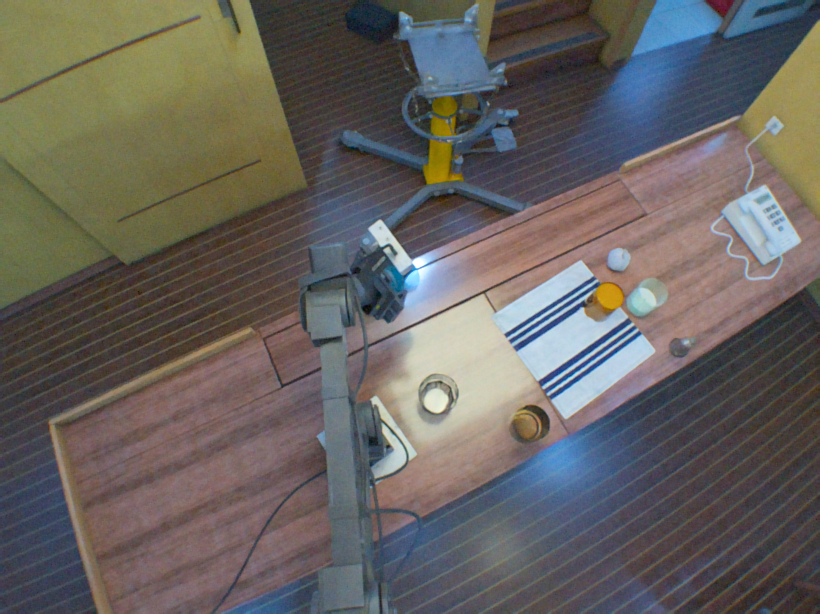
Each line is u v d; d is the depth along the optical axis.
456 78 1.527
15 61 1.110
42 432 1.796
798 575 1.596
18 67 1.128
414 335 1.071
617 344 1.064
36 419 1.816
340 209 2.207
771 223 1.154
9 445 1.770
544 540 1.674
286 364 1.043
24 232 1.664
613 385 1.029
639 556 1.647
